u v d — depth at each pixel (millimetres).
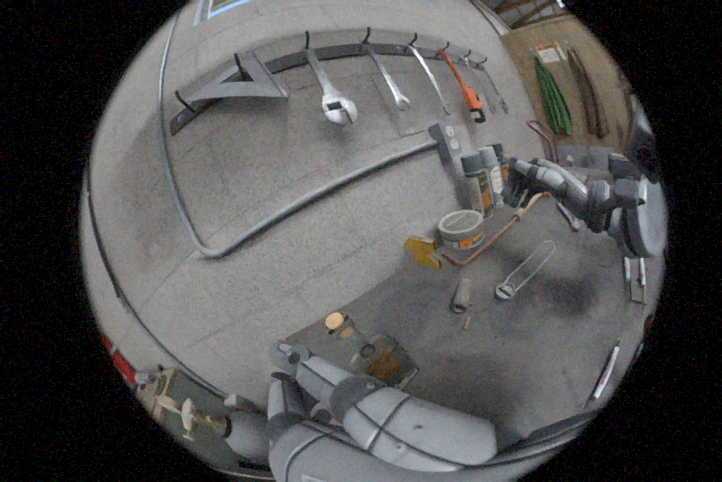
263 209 286
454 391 122
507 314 181
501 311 192
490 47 498
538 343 110
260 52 180
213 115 188
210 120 188
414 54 293
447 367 160
